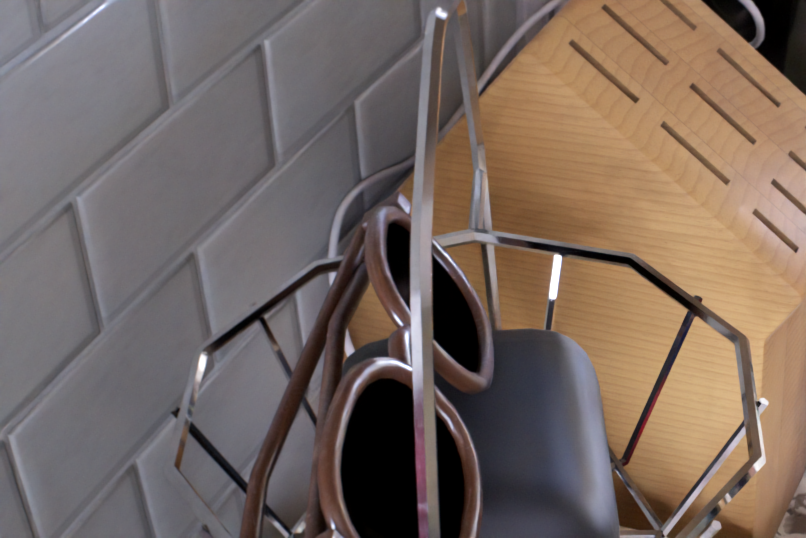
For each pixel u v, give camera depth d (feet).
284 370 1.446
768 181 1.911
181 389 1.827
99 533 1.729
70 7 1.464
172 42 1.638
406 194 1.933
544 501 1.269
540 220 1.895
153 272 1.717
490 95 1.813
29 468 1.582
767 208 1.885
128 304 1.687
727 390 1.959
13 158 1.444
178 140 1.699
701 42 1.966
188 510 1.901
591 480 1.303
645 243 1.868
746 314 1.884
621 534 1.432
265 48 1.821
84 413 1.655
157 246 1.712
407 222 1.396
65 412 1.622
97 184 1.584
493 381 1.369
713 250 1.845
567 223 1.885
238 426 1.968
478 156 1.569
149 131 1.653
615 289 1.921
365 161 2.107
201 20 1.677
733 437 1.374
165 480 1.838
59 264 1.555
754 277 1.850
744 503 2.060
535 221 1.898
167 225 1.721
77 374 1.628
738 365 1.385
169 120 1.678
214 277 1.836
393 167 2.164
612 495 1.325
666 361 1.474
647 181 1.817
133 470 1.769
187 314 1.802
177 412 1.313
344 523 1.085
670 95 1.877
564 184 1.854
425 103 1.077
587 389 1.398
